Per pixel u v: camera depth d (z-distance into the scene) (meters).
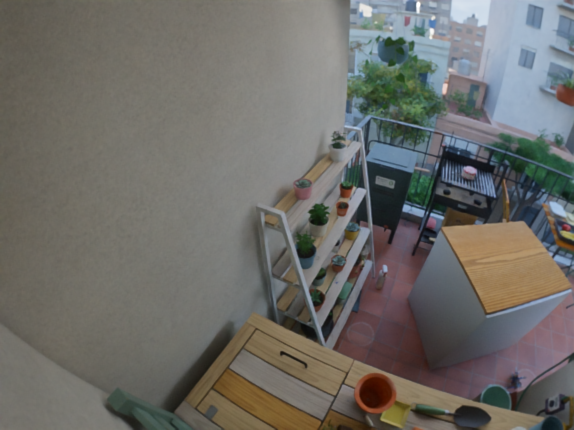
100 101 0.363
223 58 0.585
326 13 0.942
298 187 1.047
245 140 0.781
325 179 1.190
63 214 0.358
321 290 1.463
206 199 0.708
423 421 0.633
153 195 0.542
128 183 0.474
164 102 0.489
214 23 0.514
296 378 0.806
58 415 0.215
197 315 0.811
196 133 0.601
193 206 0.670
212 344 0.944
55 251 0.355
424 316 1.639
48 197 0.325
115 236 0.475
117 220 0.471
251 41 0.646
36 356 0.303
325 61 1.080
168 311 0.679
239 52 0.624
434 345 1.457
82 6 0.258
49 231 0.338
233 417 0.679
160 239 0.595
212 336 0.929
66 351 0.390
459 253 1.291
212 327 0.913
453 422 0.610
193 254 0.721
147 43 0.397
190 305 0.765
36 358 0.297
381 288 2.033
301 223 1.412
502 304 1.009
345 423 0.662
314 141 1.241
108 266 0.472
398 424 0.636
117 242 0.483
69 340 0.397
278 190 1.070
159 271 0.616
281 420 0.677
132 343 0.570
